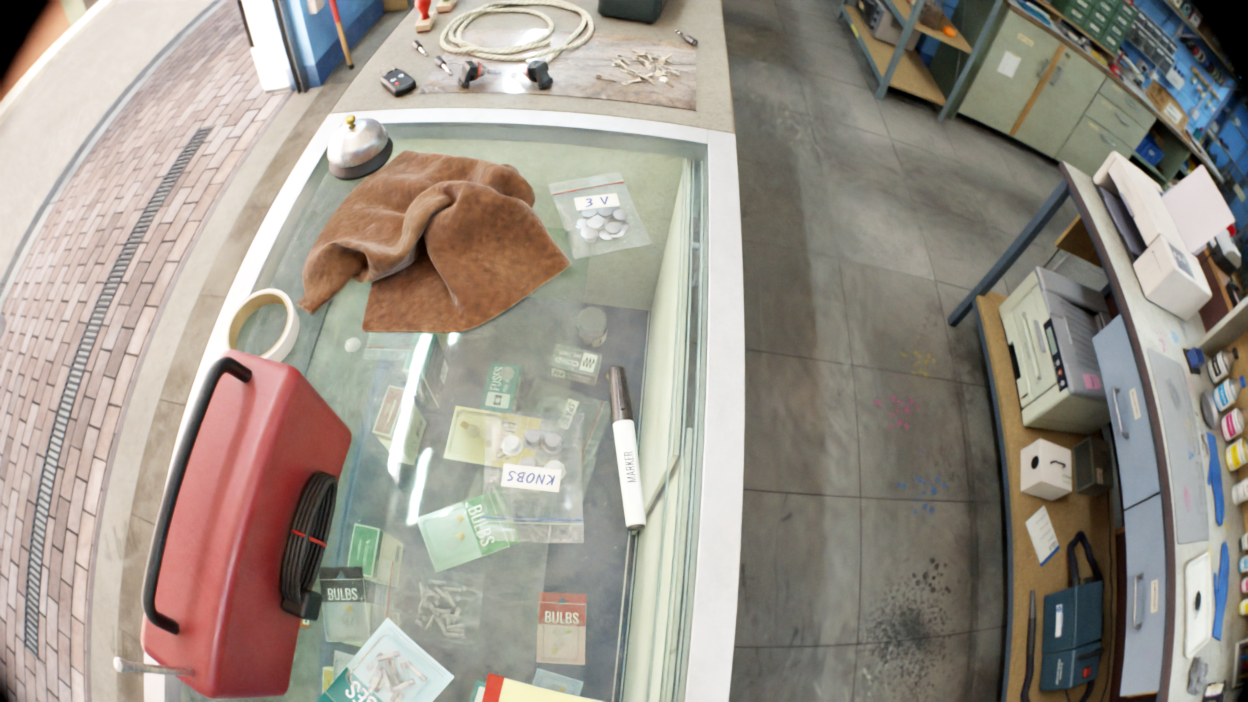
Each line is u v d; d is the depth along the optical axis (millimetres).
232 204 1723
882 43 2394
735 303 544
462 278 509
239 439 310
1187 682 447
